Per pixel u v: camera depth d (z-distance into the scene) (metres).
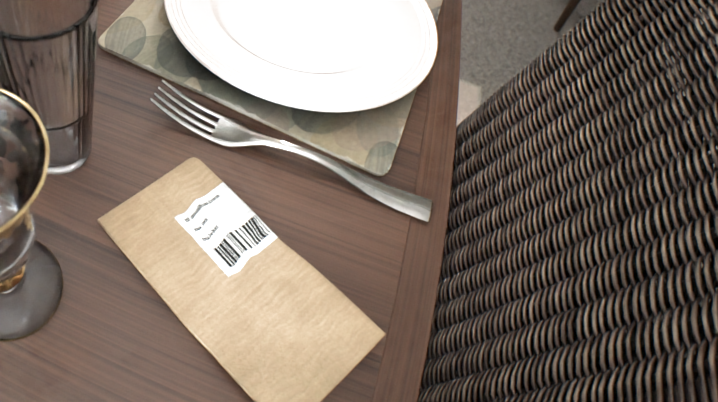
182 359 0.293
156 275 0.320
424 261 0.326
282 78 0.398
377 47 0.432
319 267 0.326
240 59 0.411
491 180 0.523
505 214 0.477
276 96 0.384
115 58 0.441
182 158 0.380
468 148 0.599
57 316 0.309
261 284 0.313
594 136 0.397
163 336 0.301
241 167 0.375
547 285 0.373
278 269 0.319
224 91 0.412
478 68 1.479
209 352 0.295
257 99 0.407
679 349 0.231
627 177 0.352
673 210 0.284
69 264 0.330
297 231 0.343
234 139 0.385
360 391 0.277
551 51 0.505
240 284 0.315
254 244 0.332
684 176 0.289
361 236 0.339
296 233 0.342
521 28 1.596
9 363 0.291
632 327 0.271
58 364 0.291
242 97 0.408
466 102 1.391
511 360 0.361
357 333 0.286
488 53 1.520
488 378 0.367
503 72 1.469
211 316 0.303
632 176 0.345
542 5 1.676
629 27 0.404
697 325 0.226
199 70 0.426
